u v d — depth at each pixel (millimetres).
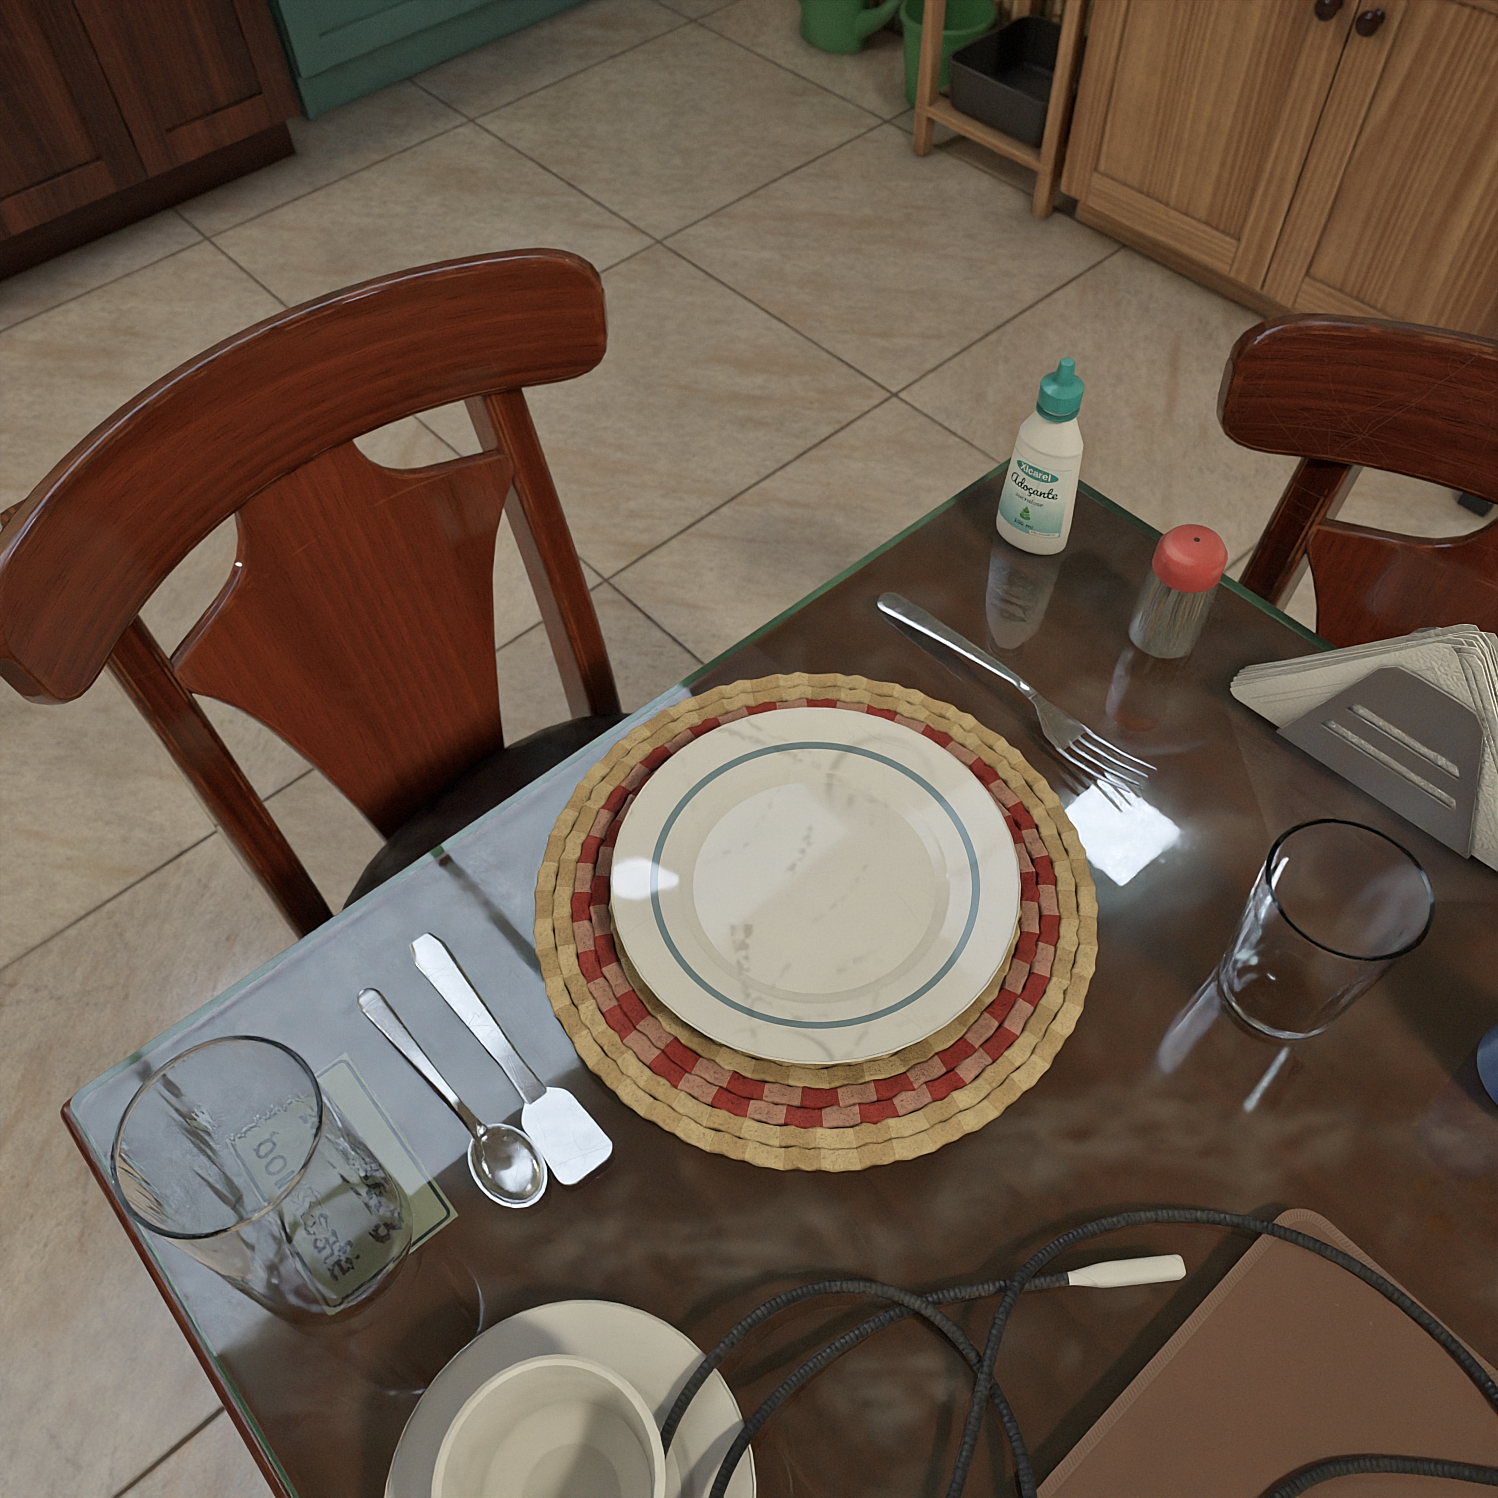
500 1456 483
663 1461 439
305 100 2594
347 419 839
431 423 2068
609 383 2116
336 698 944
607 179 2476
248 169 2511
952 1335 516
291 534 856
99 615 735
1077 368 2109
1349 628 895
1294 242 1987
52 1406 1235
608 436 2039
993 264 2283
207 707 1736
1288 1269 531
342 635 925
